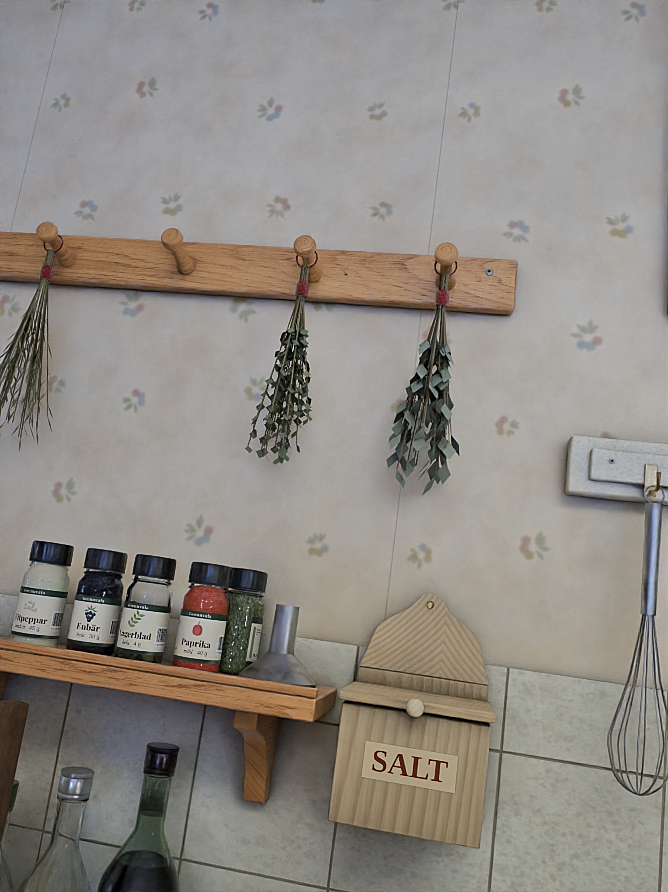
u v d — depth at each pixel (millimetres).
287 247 905
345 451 861
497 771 760
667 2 920
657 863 722
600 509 806
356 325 891
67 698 840
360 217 920
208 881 778
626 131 893
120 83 1014
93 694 836
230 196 953
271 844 777
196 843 787
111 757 819
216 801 793
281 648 740
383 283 876
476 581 810
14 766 677
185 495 878
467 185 908
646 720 750
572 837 738
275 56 987
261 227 937
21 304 964
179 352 917
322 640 820
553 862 735
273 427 806
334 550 839
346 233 918
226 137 972
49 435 920
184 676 695
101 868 796
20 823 818
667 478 773
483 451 838
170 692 694
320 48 979
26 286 969
